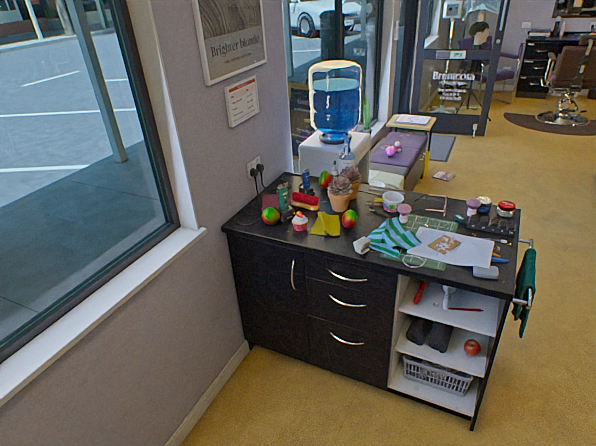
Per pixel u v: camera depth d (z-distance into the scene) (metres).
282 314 2.019
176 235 1.696
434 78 4.754
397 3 3.677
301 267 1.799
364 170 2.507
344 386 2.108
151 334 1.588
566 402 1.970
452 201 1.938
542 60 5.732
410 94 4.965
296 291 1.891
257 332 2.186
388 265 1.558
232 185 1.889
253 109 1.898
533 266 1.651
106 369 1.416
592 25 5.600
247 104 1.846
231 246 1.932
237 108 1.783
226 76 1.667
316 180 2.202
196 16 1.460
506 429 1.874
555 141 4.662
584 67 4.657
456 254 1.585
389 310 1.700
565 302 2.528
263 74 1.942
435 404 1.965
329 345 1.980
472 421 1.841
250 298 2.066
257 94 1.895
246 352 2.309
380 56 3.828
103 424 1.453
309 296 1.869
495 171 4.098
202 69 1.558
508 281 1.446
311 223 1.838
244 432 1.927
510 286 1.424
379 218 1.844
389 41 3.751
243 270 1.981
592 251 2.939
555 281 2.693
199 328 1.872
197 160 1.634
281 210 1.864
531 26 5.927
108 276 1.460
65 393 1.283
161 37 1.352
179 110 1.491
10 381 1.117
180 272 1.673
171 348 1.717
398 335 1.890
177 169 1.592
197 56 1.520
